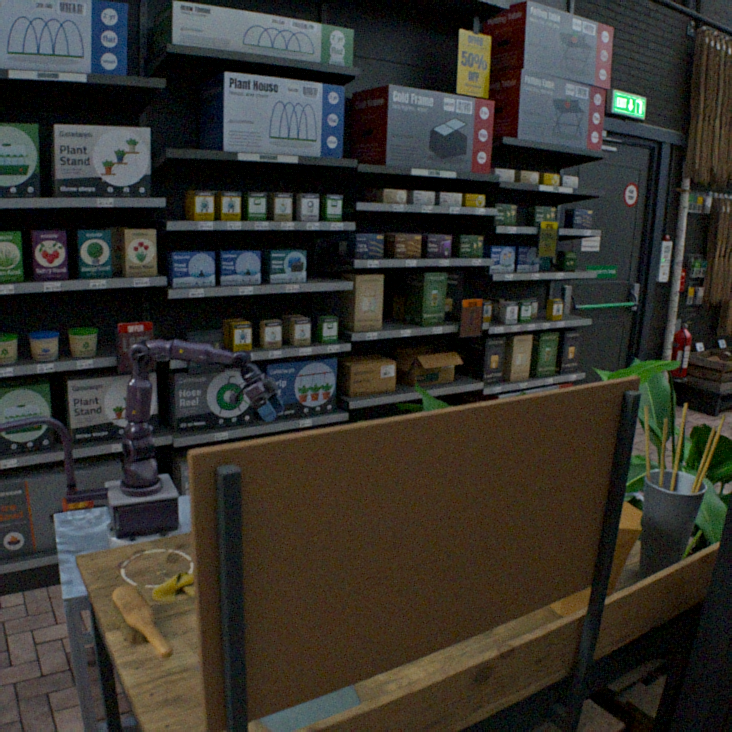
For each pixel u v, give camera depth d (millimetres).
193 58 2813
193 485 761
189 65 2969
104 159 2666
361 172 3544
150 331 2881
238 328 3179
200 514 774
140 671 1259
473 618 1086
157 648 1227
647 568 1628
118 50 2550
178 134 3151
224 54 2768
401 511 940
